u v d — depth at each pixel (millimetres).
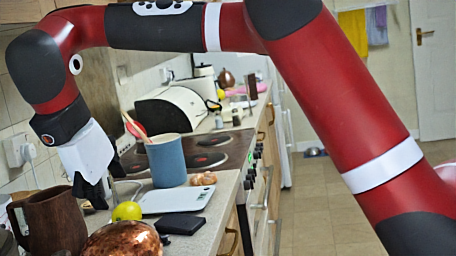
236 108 2181
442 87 4252
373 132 596
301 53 628
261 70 3559
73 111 821
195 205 1287
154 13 836
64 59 800
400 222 590
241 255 1602
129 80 2366
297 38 631
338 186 3689
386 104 618
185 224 1177
